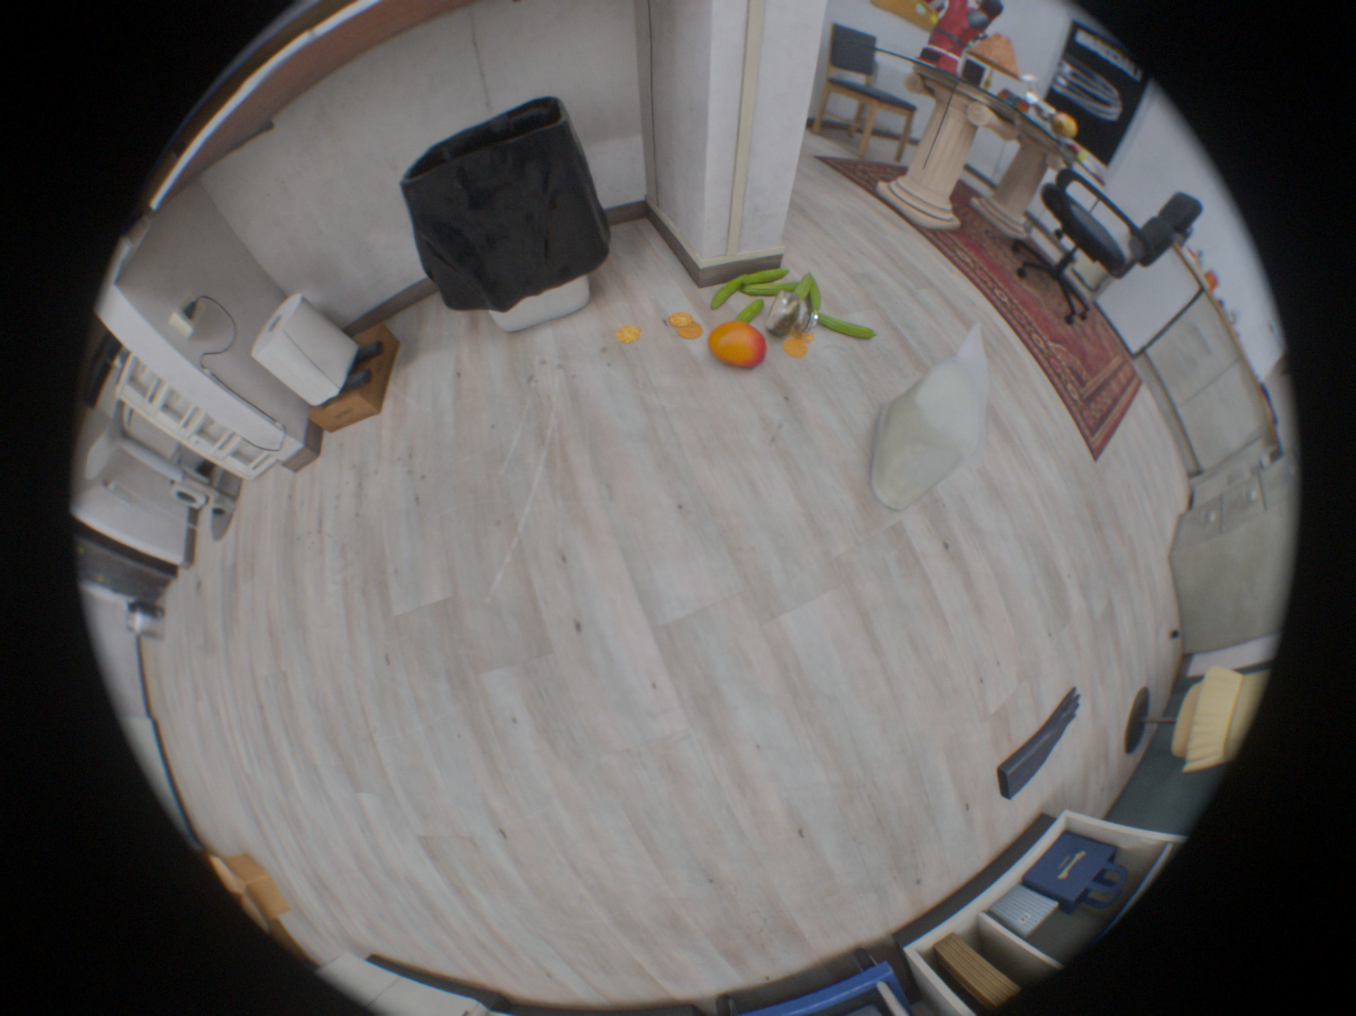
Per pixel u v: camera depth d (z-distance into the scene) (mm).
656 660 599
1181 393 674
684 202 782
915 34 838
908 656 587
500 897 361
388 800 429
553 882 401
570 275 720
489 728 535
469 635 603
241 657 482
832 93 1480
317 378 583
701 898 398
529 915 347
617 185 941
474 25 272
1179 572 506
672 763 526
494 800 473
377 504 699
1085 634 550
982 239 1221
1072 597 596
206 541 611
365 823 380
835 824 461
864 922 325
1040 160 794
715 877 422
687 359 836
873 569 655
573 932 336
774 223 798
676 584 650
